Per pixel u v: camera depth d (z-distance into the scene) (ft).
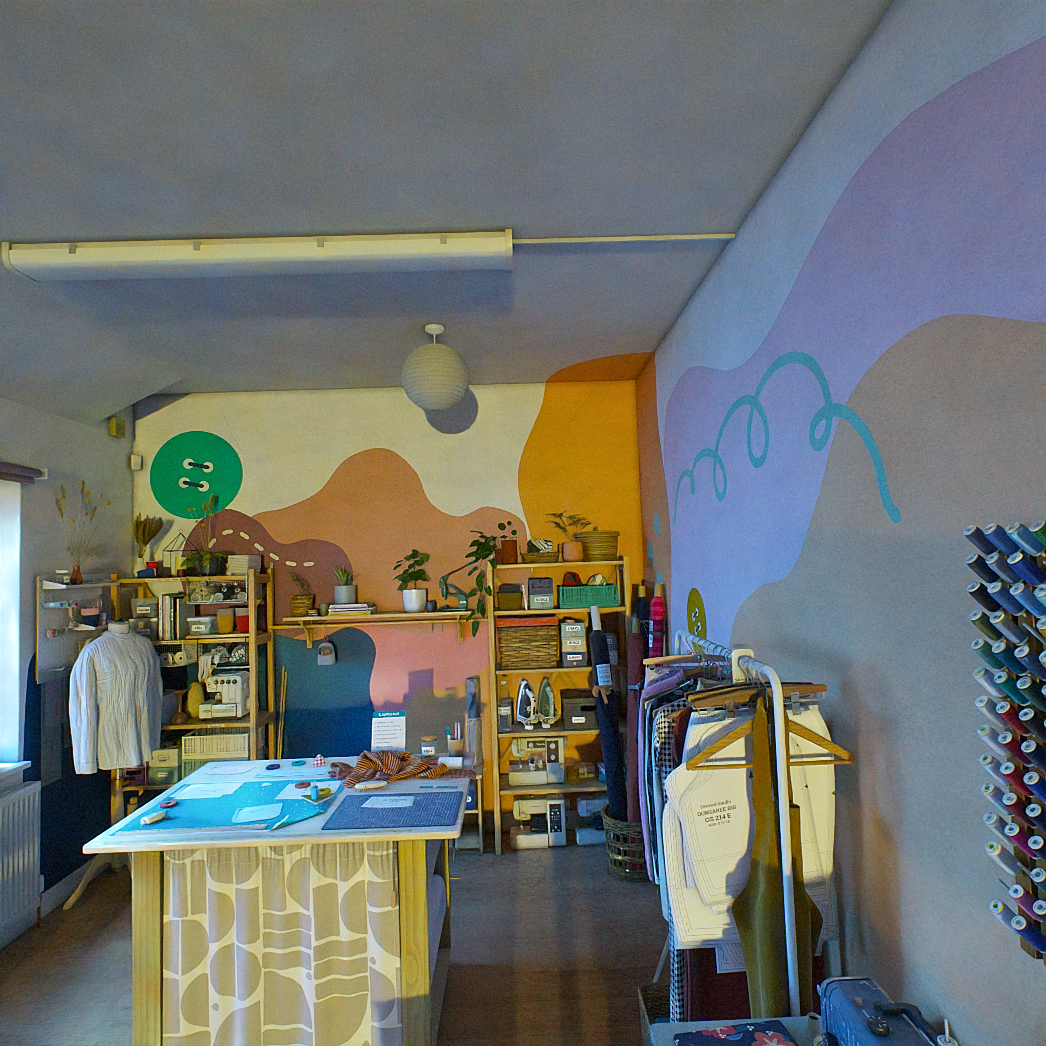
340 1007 7.262
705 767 5.453
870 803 5.466
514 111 5.817
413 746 14.338
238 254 7.827
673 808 5.750
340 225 7.662
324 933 7.258
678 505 11.401
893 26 4.794
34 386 11.225
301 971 7.274
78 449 12.729
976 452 4.089
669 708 6.469
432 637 14.472
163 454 14.597
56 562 12.009
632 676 12.904
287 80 5.354
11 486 11.184
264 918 7.291
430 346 10.693
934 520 4.517
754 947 5.490
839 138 5.606
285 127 5.924
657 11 4.799
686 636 7.879
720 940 5.707
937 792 4.583
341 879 7.275
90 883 12.509
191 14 4.687
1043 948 3.428
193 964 7.246
